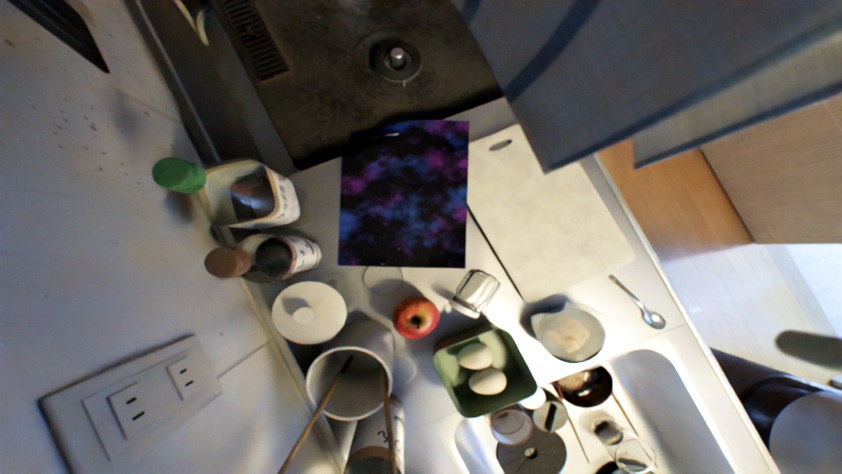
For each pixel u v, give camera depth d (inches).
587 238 19.18
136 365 8.59
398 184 19.78
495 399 17.87
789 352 3.48
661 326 19.21
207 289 13.27
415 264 19.55
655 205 53.56
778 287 52.93
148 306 10.14
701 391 19.25
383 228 19.64
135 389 8.11
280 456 12.39
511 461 25.59
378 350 14.70
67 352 7.43
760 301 52.80
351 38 21.84
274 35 21.83
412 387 19.20
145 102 15.95
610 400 25.83
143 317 9.78
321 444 15.50
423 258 19.58
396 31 21.71
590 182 19.37
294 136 21.48
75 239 8.98
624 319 19.45
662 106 2.80
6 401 6.09
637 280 19.58
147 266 10.91
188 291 12.16
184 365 9.87
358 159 19.83
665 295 19.54
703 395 19.24
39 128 9.66
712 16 2.17
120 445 7.26
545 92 4.35
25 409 6.28
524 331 19.40
